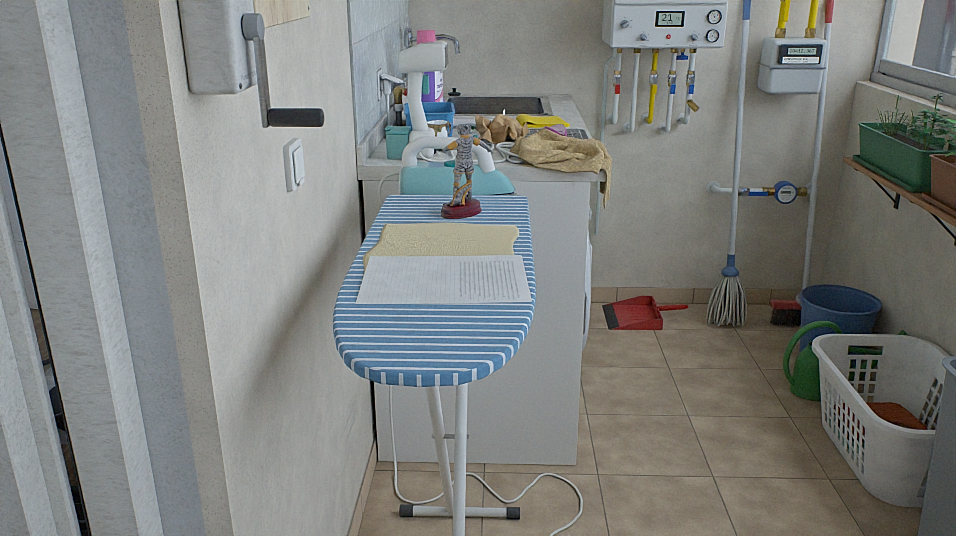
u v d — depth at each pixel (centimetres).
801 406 263.3
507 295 127.5
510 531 205.8
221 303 106.4
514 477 227.5
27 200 88.8
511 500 216.6
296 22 143.2
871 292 293.5
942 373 238.3
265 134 125.3
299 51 145.5
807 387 265.4
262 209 124.1
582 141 206.4
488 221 164.8
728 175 323.1
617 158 322.4
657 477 227.2
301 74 147.1
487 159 187.6
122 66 88.9
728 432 248.9
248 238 117.4
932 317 251.6
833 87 309.0
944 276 245.0
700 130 317.0
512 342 112.1
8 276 91.8
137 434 103.9
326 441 171.1
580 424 253.6
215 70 93.1
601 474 228.8
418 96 205.0
